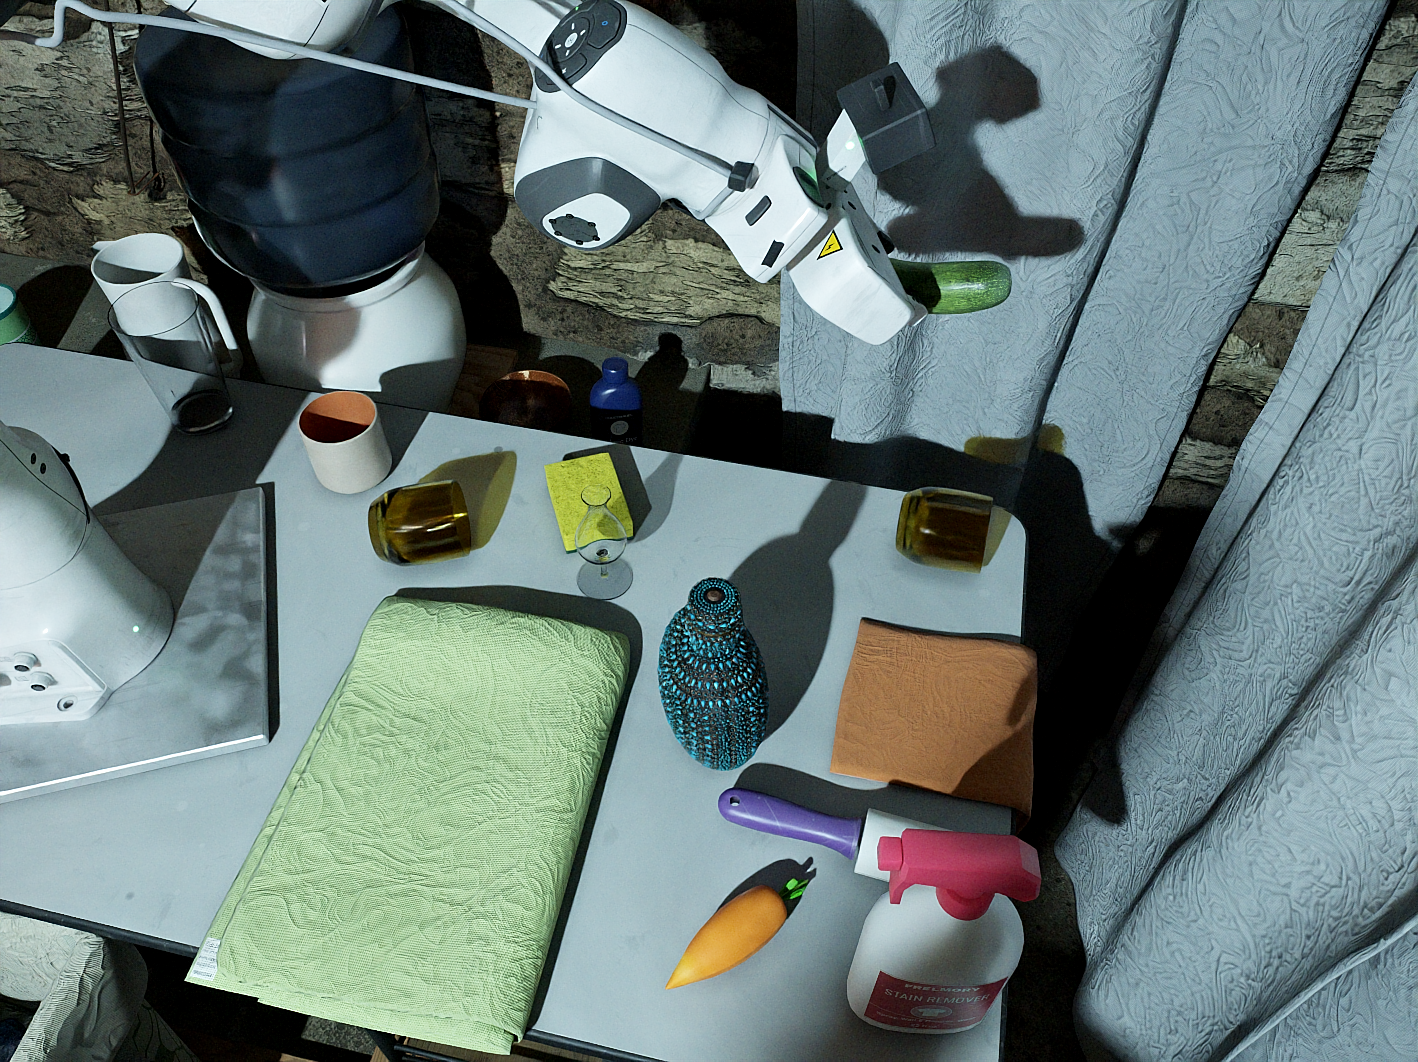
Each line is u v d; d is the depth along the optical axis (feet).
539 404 4.859
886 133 2.399
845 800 3.099
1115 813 4.636
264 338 4.234
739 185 2.330
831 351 4.599
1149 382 4.143
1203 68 3.420
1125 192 3.798
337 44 2.181
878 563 3.647
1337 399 3.016
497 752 3.105
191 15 2.058
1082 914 4.954
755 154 2.358
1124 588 5.652
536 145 2.397
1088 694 6.235
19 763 3.090
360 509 3.776
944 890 2.210
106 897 2.900
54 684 3.180
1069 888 5.507
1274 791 2.969
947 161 3.605
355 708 3.238
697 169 2.352
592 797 3.097
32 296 5.427
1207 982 3.604
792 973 2.792
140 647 3.269
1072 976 5.231
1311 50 3.140
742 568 3.627
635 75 2.177
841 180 2.549
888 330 2.531
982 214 3.869
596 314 5.101
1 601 2.942
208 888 2.918
